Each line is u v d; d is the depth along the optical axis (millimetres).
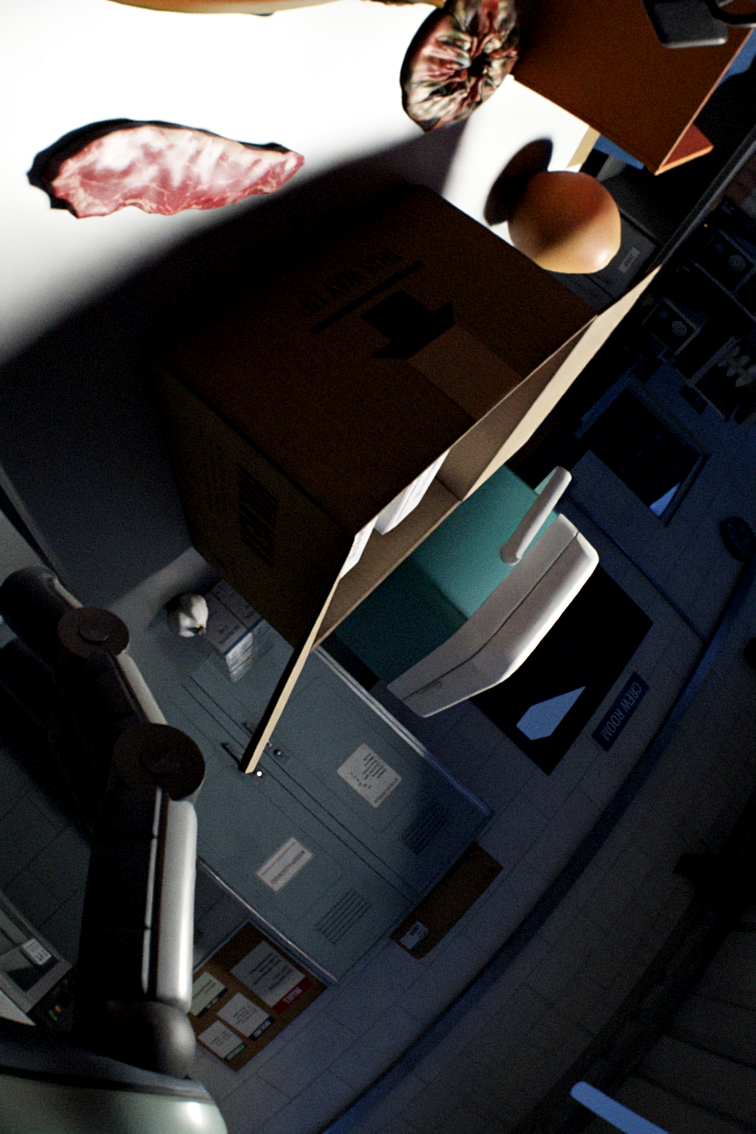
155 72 157
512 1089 2324
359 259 338
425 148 329
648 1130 1431
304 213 309
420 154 332
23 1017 1508
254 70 187
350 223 346
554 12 239
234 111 203
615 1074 2211
